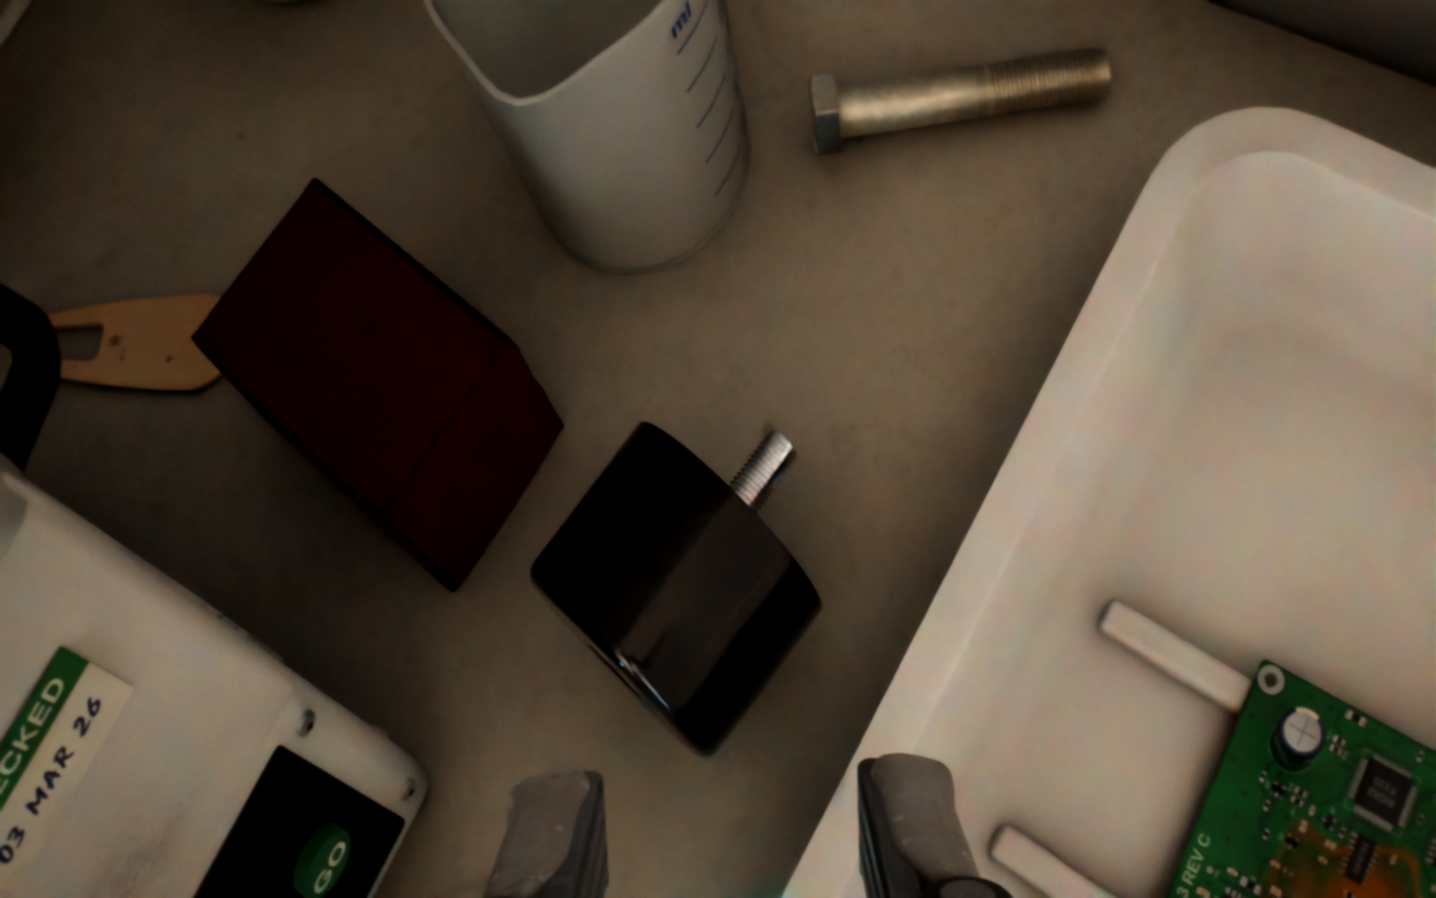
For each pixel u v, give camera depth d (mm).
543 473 412
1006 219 413
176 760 275
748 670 342
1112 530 373
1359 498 366
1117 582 370
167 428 439
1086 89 412
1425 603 354
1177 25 424
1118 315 348
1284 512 368
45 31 502
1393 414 371
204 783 285
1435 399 370
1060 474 342
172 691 267
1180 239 358
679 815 373
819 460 398
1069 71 411
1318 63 411
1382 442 369
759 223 427
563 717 387
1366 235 357
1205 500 373
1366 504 365
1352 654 353
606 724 384
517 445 397
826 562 388
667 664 330
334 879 334
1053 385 345
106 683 249
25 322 287
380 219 451
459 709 393
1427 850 329
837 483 395
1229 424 378
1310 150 354
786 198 428
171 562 424
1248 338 385
